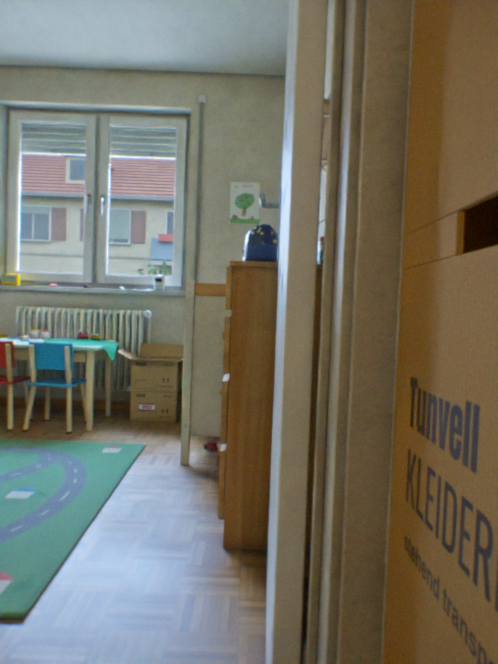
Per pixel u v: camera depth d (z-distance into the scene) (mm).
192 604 1336
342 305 575
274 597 722
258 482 1650
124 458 2545
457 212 412
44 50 3460
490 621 332
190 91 3696
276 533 720
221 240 3735
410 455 506
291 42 970
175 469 2440
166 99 3698
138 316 3755
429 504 449
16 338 3444
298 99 695
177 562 1553
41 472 2305
